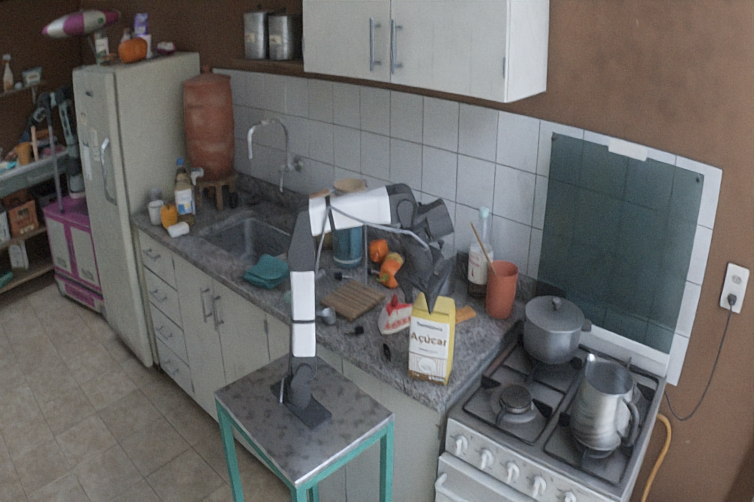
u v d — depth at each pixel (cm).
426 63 147.1
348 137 216.5
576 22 142.3
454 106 179.1
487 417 135.2
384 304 179.9
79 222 320.0
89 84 245.4
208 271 203.5
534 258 172.9
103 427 251.8
